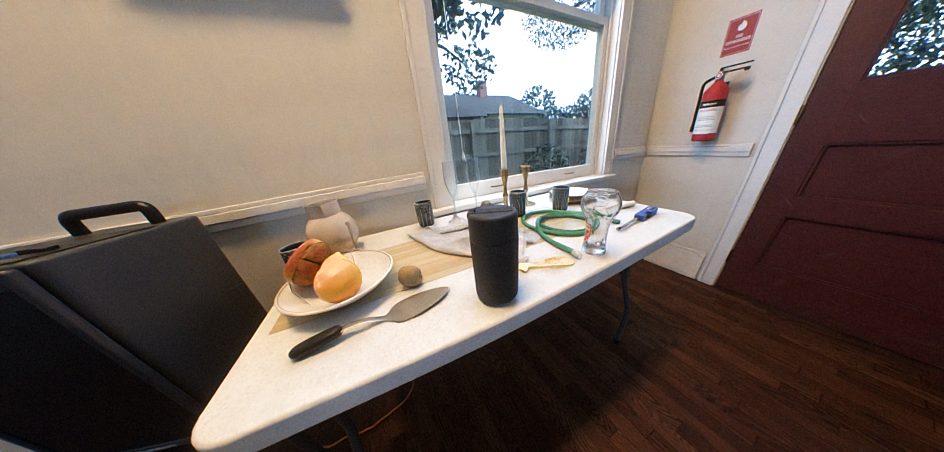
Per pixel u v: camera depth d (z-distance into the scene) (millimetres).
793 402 672
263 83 514
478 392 869
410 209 837
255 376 256
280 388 239
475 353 1053
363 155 692
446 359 296
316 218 526
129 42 392
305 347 275
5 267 193
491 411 795
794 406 661
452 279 435
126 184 460
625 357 932
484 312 339
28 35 335
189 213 528
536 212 760
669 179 1361
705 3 970
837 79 727
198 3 416
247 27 464
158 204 499
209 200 545
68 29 353
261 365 271
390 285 433
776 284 1027
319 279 319
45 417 268
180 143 481
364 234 788
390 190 765
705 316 1075
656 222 598
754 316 1027
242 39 468
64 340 230
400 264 514
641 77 1164
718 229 1194
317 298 391
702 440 624
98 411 284
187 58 438
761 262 1069
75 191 425
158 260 321
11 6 318
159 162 474
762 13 832
